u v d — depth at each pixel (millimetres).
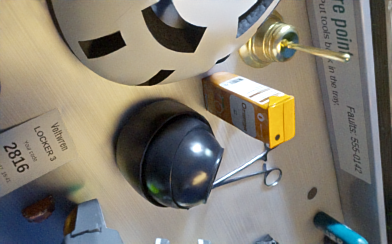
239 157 515
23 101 333
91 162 391
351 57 472
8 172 345
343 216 743
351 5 425
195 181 343
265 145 531
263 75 487
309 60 527
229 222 552
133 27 268
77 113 365
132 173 364
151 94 403
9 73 319
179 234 502
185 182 341
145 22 268
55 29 327
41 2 314
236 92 383
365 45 446
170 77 318
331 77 525
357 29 439
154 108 386
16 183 352
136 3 259
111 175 411
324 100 570
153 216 465
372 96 493
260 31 430
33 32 318
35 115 343
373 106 503
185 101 432
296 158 589
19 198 362
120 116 392
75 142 374
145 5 260
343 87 517
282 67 501
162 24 294
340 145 605
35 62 327
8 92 324
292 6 473
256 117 362
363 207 659
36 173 359
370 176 588
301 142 582
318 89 560
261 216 590
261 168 550
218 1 278
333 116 574
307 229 683
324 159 634
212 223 531
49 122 351
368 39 445
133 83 321
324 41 495
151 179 351
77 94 358
